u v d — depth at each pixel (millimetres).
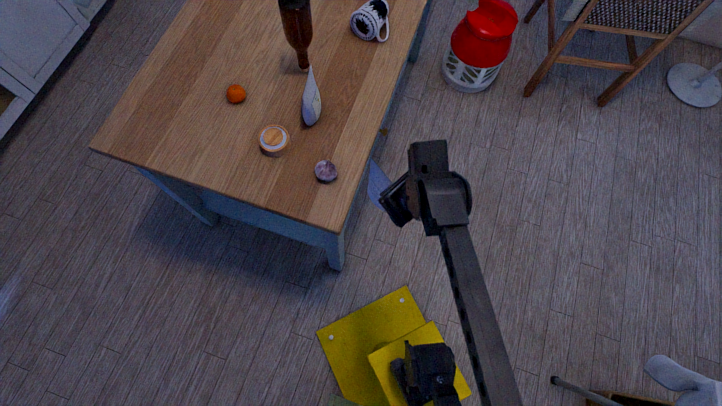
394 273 1682
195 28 1134
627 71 1779
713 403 891
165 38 1118
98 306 1599
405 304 1624
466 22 1731
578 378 1552
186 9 1159
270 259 1688
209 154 989
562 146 1931
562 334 1611
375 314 1606
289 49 1116
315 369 1537
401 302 1627
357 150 1005
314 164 988
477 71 1869
